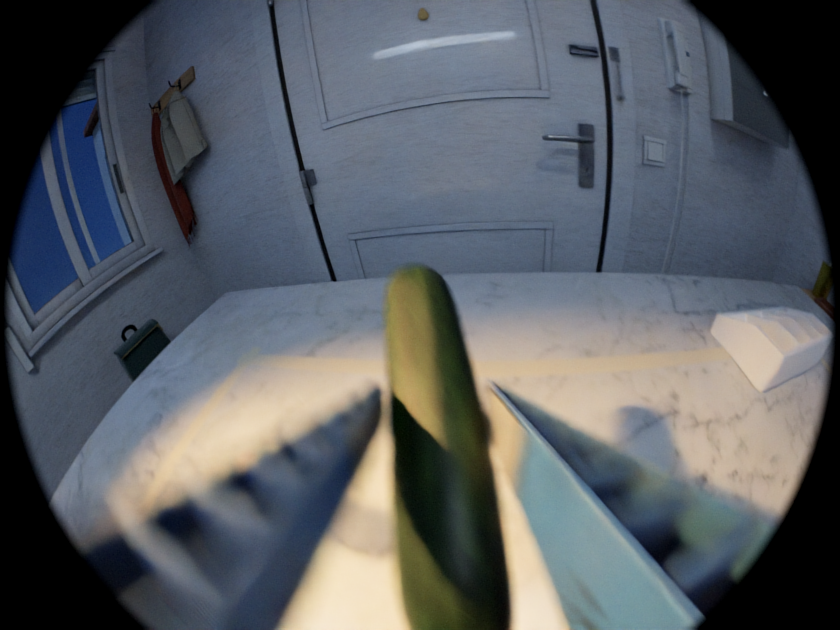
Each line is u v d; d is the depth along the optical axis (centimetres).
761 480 8.2
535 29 39.0
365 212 81.9
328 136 68.5
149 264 83.4
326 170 75.4
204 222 95.8
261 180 80.2
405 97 58.6
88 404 50.2
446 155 66.8
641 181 55.4
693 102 34.4
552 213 69.5
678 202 54.1
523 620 9.2
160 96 58.1
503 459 6.9
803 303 19.7
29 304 27.2
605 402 22.1
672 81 32.4
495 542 5.7
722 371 19.4
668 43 25.9
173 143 62.9
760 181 34.8
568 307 35.6
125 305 72.2
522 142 60.0
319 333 39.6
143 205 75.0
